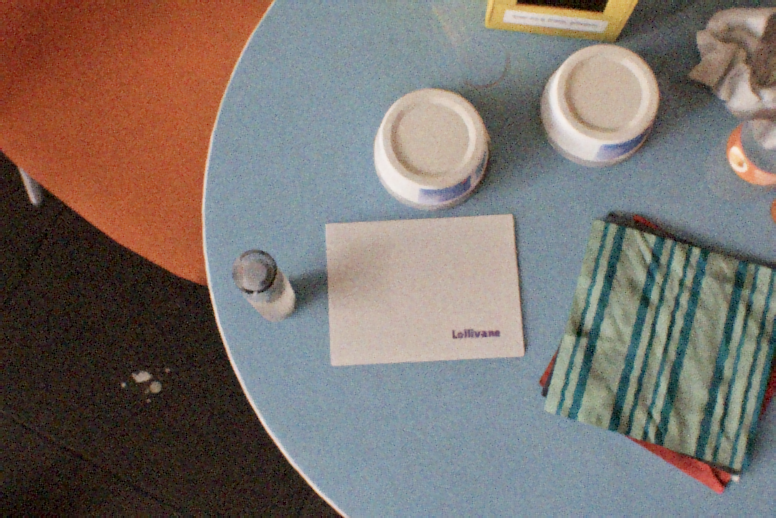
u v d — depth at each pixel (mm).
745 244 814
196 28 1189
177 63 1181
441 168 781
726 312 798
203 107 1165
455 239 815
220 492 1504
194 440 1521
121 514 1498
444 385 791
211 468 1512
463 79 846
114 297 1569
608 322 796
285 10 860
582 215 820
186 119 1162
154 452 1517
